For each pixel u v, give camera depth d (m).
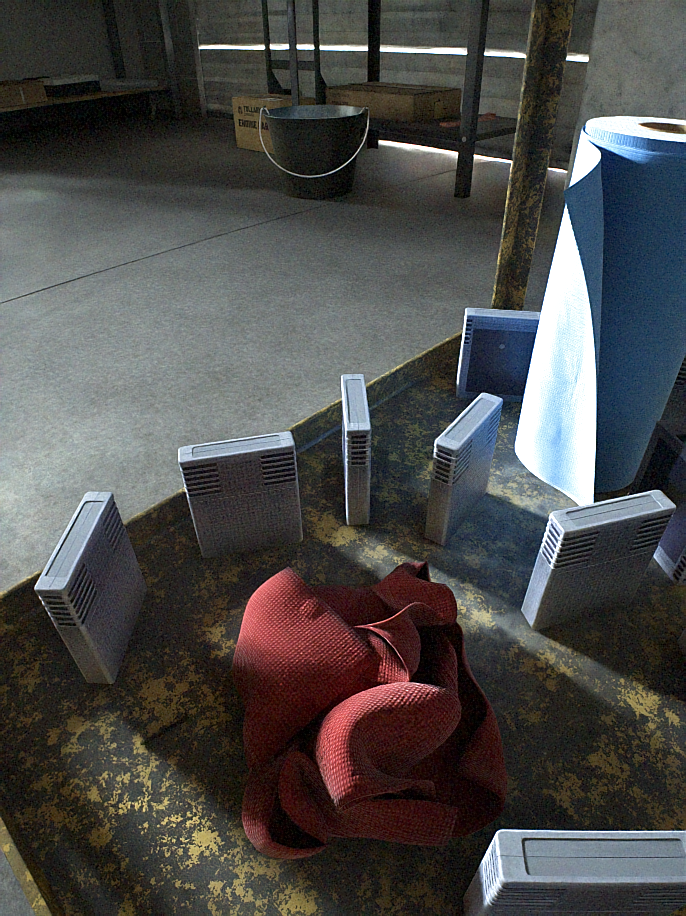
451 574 0.431
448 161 2.209
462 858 0.283
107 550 0.355
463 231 1.497
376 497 0.500
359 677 0.325
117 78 3.551
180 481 0.718
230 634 0.392
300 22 2.591
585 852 0.202
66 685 0.362
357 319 1.078
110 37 3.400
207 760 0.325
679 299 0.385
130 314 1.116
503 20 1.977
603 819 0.295
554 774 0.315
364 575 0.432
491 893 0.211
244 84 3.021
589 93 1.453
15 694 0.356
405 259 1.331
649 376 0.424
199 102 3.464
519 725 0.338
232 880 0.277
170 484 0.714
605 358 0.421
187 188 1.924
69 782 0.314
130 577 0.391
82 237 1.522
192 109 3.543
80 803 0.305
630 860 0.199
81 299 1.182
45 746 0.330
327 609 0.353
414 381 0.650
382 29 2.327
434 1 2.115
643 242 0.365
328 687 0.319
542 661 0.372
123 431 0.805
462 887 0.273
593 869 0.198
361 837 0.292
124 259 1.370
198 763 0.323
